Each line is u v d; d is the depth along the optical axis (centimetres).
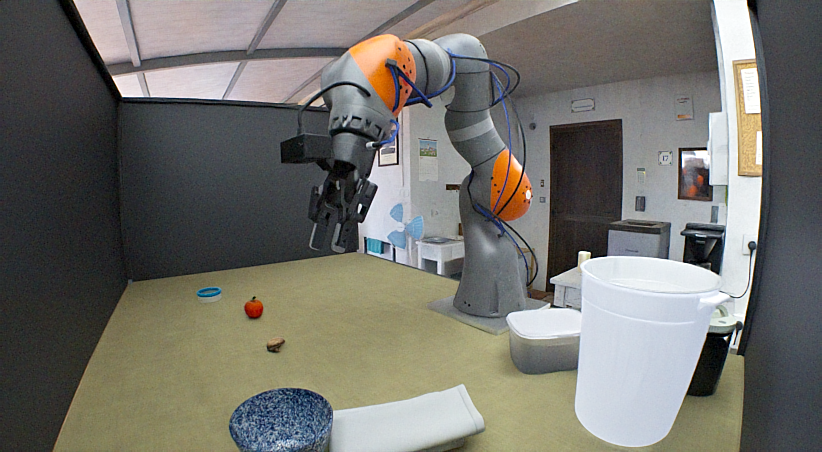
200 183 145.4
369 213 362.7
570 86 329.7
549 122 368.3
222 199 153.1
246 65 269.4
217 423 47.8
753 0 44.8
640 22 171.3
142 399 50.3
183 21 156.3
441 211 329.8
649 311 36.0
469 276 99.7
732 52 103.7
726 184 135.2
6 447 20.9
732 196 113.9
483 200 94.2
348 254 197.8
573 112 341.1
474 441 46.6
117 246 110.7
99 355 62.7
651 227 119.9
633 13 162.3
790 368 21.7
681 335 34.7
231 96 361.9
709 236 104.5
